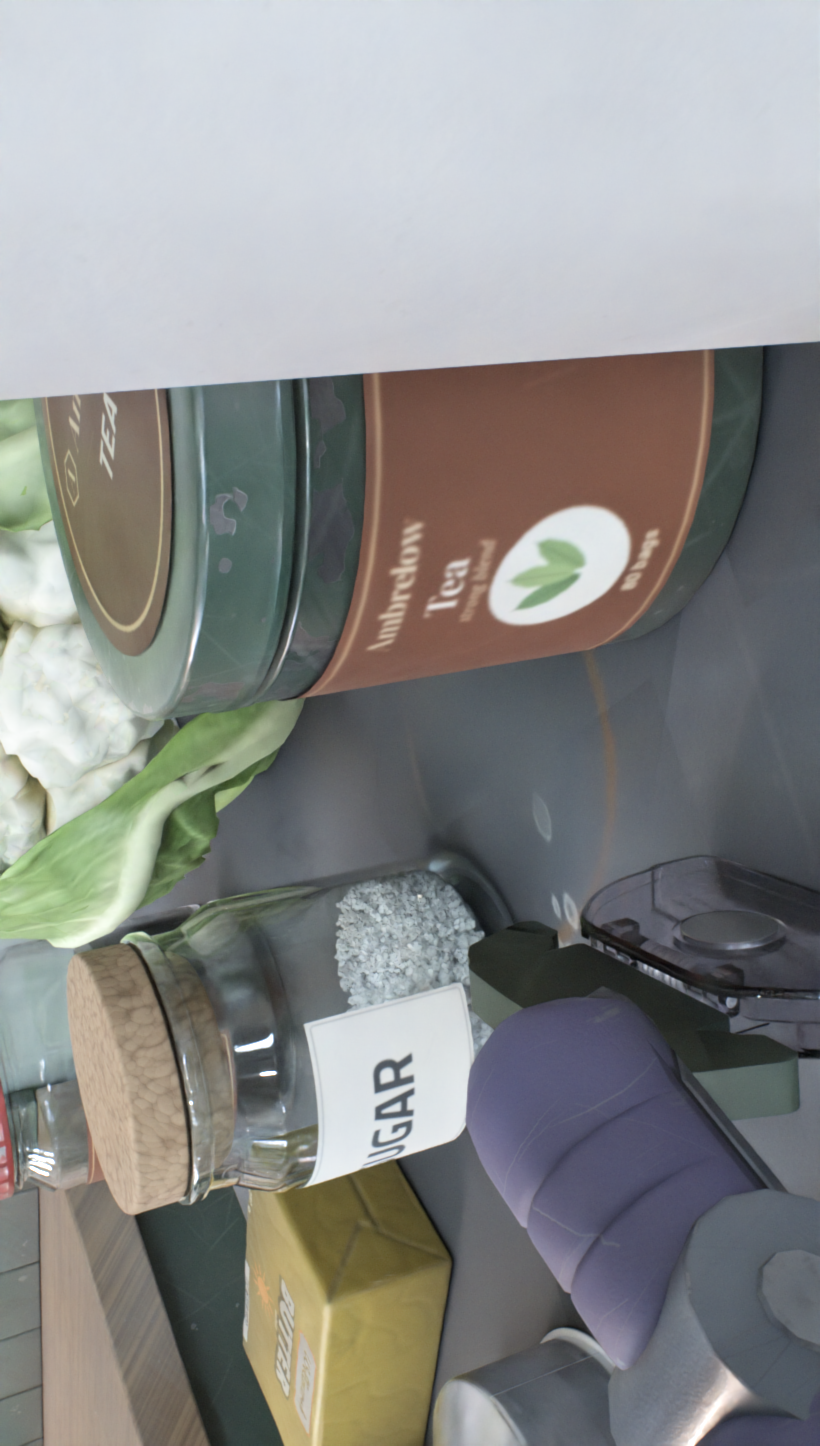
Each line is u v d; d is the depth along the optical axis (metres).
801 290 0.104
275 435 0.192
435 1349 0.422
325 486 0.198
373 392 0.196
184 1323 0.927
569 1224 0.115
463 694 0.342
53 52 0.063
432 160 0.076
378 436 0.198
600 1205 0.113
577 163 0.080
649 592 0.241
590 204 0.084
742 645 0.243
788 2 0.075
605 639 0.256
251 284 0.083
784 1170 0.256
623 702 0.279
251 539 0.197
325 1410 0.413
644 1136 0.115
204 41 0.065
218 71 0.067
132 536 0.224
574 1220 0.114
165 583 0.211
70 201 0.071
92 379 0.095
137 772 0.369
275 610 0.206
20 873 0.355
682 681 0.260
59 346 0.085
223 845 0.549
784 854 0.241
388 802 0.394
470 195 0.080
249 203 0.075
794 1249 0.109
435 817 0.368
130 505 0.222
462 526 0.211
